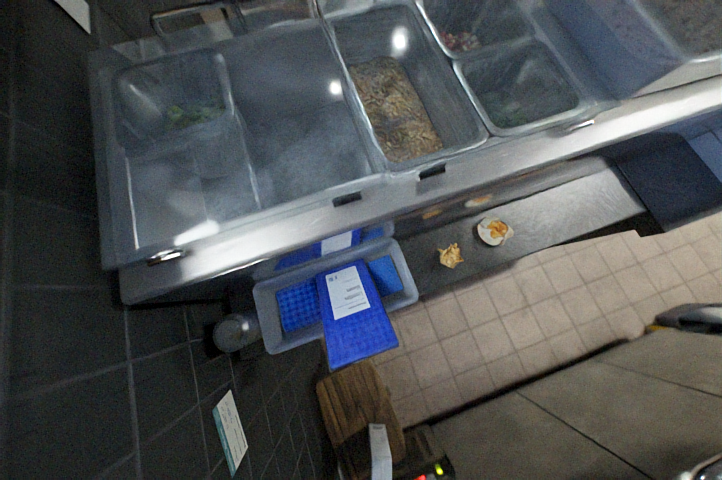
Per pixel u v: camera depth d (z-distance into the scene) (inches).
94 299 10.26
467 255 20.31
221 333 14.86
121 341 10.77
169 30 27.41
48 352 8.27
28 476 6.96
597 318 52.71
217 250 10.90
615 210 21.46
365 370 32.07
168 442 11.35
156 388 11.65
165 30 26.35
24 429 7.17
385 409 30.90
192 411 13.25
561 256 56.31
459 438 37.19
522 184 15.05
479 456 32.74
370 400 31.15
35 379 7.75
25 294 8.18
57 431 7.84
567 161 13.07
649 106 13.14
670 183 22.19
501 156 12.26
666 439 26.49
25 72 10.58
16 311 7.84
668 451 25.27
